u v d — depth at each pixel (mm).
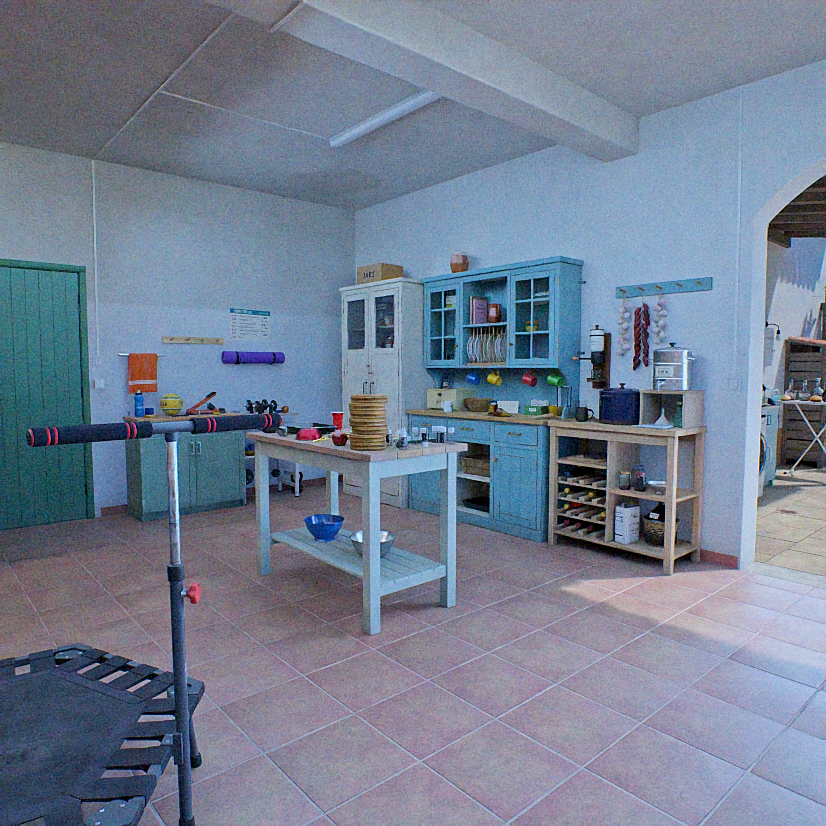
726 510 3774
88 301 4904
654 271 4059
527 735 2043
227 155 4817
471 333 5127
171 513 1529
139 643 2723
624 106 3899
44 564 3814
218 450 5275
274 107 3927
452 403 5049
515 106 3364
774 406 6262
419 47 2787
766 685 2349
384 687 2358
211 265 5563
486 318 5131
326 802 1720
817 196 5385
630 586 3454
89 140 4459
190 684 1865
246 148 4666
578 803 1713
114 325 5045
